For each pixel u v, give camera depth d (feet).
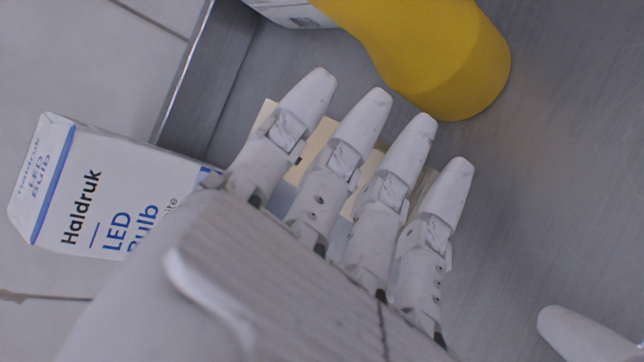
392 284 0.720
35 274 1.023
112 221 0.748
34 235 0.685
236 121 1.098
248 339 0.176
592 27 0.616
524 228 0.611
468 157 0.687
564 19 0.643
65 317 1.098
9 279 0.991
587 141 0.586
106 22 0.957
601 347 0.364
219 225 0.225
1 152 0.909
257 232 0.247
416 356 0.258
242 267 0.208
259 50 1.107
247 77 1.112
